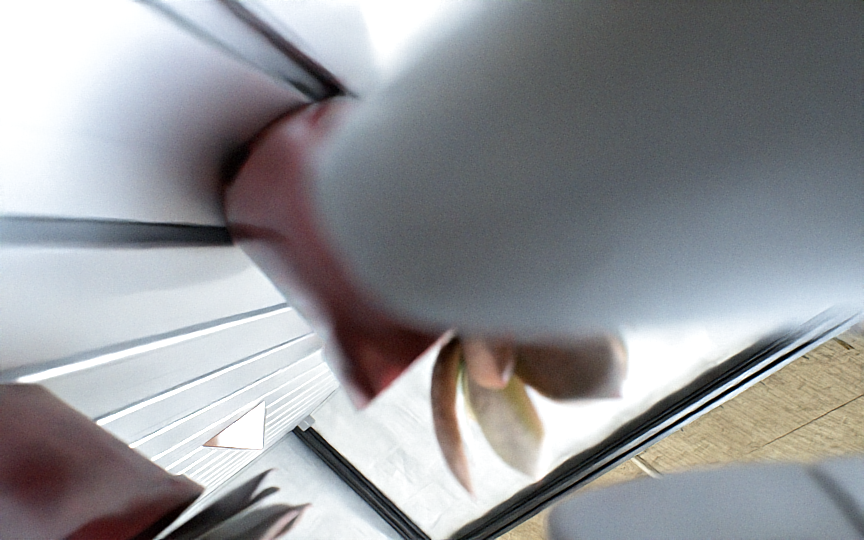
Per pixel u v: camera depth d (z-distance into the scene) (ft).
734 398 4.019
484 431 0.271
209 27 0.226
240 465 2.154
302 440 2.822
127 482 0.268
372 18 0.268
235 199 0.277
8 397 0.278
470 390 0.288
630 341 2.115
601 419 2.233
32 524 0.217
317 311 0.267
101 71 0.177
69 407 0.313
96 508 0.239
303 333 0.826
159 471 0.302
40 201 0.203
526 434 0.248
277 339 0.721
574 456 2.323
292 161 0.256
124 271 0.289
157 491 0.270
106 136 0.201
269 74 0.248
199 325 0.475
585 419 2.255
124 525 0.235
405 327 0.205
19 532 0.211
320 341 1.025
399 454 2.726
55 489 0.237
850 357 3.639
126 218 0.252
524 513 2.371
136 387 0.457
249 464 2.465
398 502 2.762
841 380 3.693
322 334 0.285
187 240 0.322
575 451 2.311
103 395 0.415
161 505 0.260
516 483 2.468
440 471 2.625
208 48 0.203
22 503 0.223
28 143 0.178
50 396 0.310
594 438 2.251
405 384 2.622
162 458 0.805
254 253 0.294
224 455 1.409
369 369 0.222
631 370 2.149
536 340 0.250
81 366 0.347
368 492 2.713
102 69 0.176
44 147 0.184
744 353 1.950
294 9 0.221
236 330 0.541
